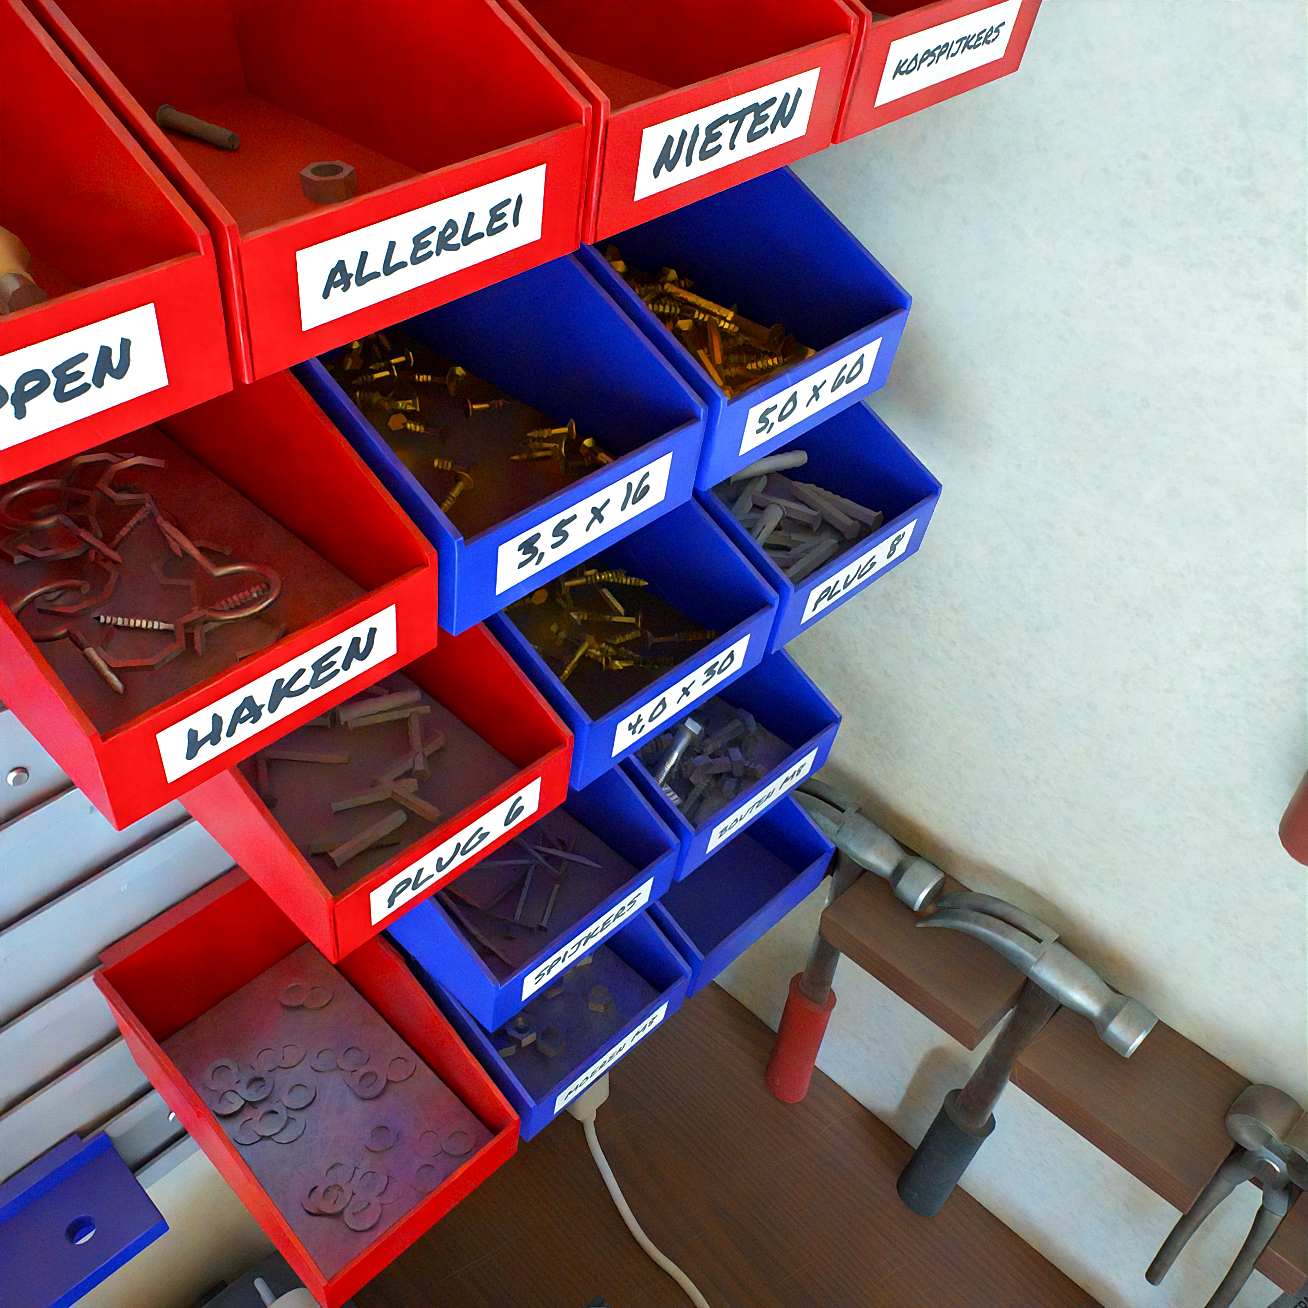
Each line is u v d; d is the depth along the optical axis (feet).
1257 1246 2.178
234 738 1.088
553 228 1.072
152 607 1.223
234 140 1.244
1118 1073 2.173
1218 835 1.970
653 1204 2.969
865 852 2.426
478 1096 1.876
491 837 1.439
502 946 1.747
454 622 1.226
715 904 2.229
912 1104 2.991
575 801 1.907
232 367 0.942
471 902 1.783
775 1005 3.244
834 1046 3.126
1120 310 1.679
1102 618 1.935
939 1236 2.918
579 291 1.369
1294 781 1.826
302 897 1.317
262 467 1.308
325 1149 1.869
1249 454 1.644
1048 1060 2.191
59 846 1.730
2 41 0.915
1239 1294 2.455
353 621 1.108
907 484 1.840
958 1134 2.643
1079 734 2.078
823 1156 3.058
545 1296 2.815
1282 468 1.621
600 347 1.388
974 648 2.157
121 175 0.876
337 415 1.198
